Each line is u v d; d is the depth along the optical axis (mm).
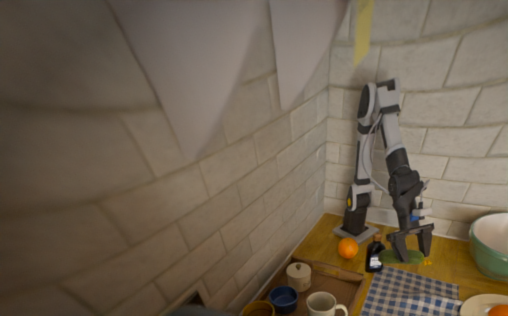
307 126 870
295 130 808
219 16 336
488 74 829
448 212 1059
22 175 352
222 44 346
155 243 479
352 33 868
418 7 814
